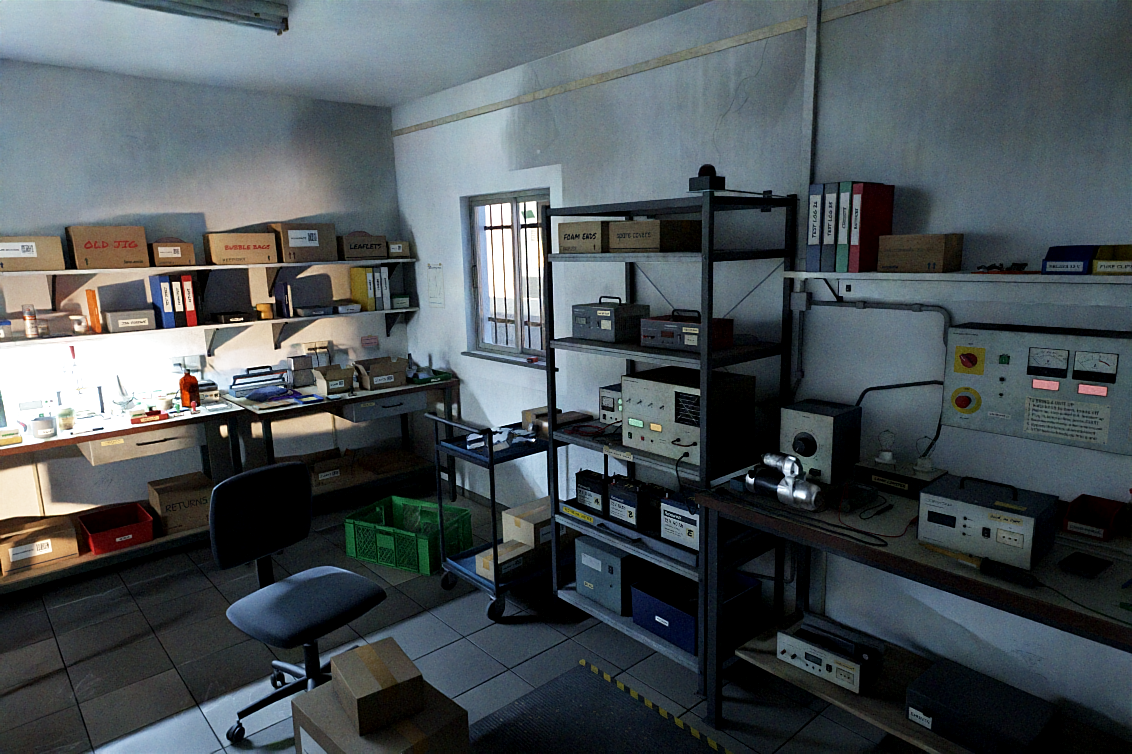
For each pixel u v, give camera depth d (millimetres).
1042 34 2119
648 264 3389
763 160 2853
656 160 3264
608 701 2737
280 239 4361
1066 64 2086
